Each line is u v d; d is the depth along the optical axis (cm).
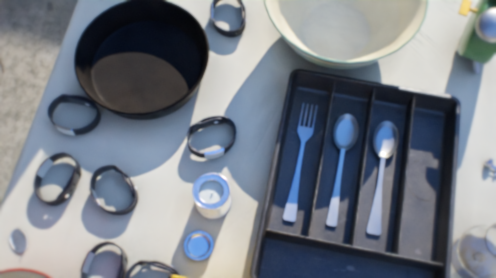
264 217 78.4
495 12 81.6
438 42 94.7
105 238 81.9
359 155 86.4
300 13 95.2
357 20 95.6
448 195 80.5
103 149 87.4
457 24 96.0
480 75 92.1
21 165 86.4
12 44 181.4
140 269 80.1
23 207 83.8
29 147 87.6
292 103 89.9
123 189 84.8
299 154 85.9
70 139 88.1
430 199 83.6
